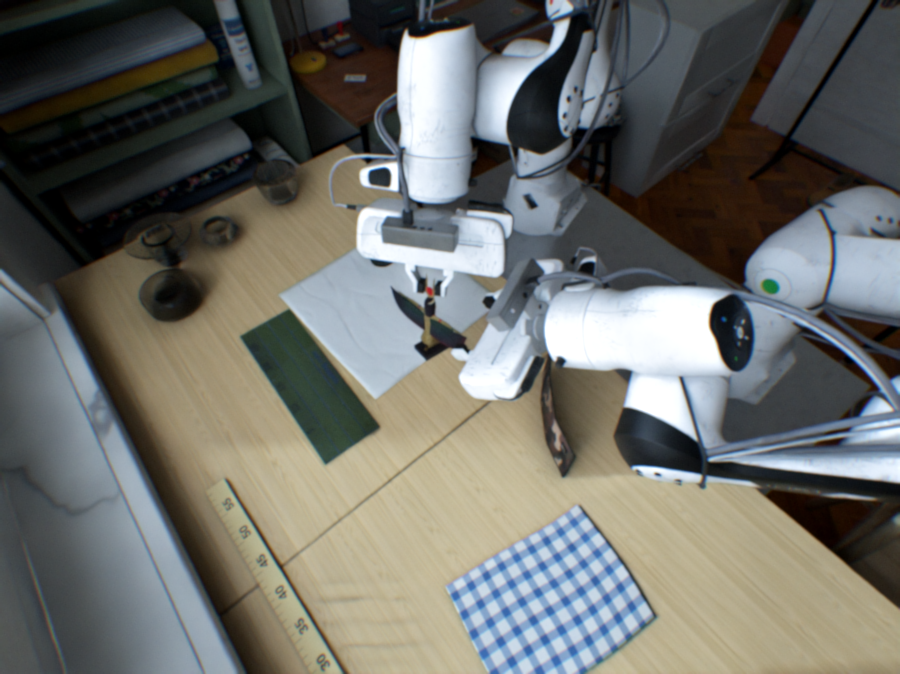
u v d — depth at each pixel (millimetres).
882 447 412
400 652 602
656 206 2367
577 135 1948
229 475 729
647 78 2023
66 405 742
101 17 1415
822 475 438
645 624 613
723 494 706
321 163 1146
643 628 613
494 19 1820
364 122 1524
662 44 796
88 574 609
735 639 606
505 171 1312
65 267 1284
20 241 1030
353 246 993
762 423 897
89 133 1325
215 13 1593
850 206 659
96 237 1514
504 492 711
